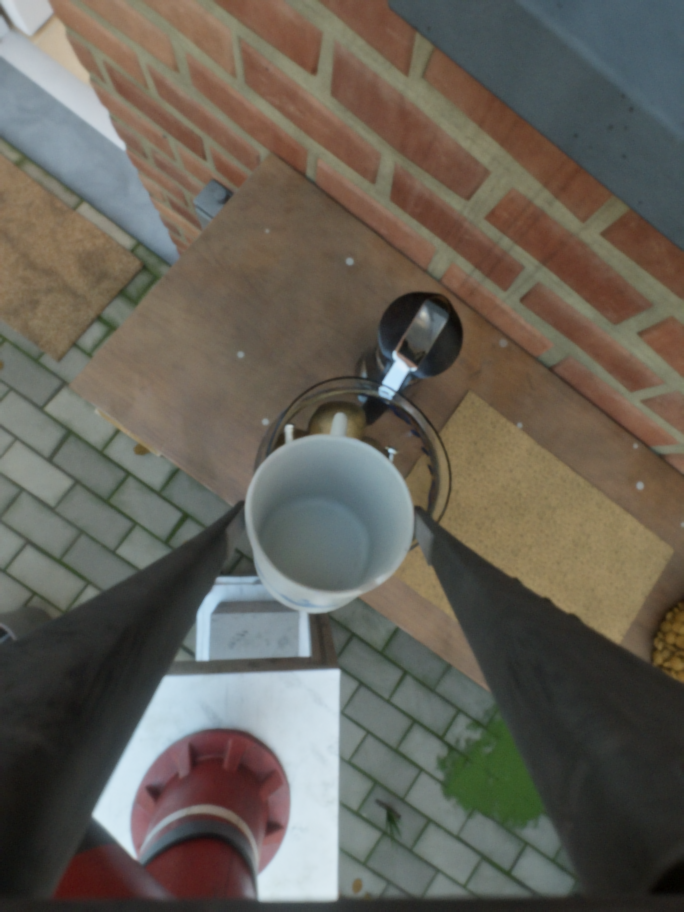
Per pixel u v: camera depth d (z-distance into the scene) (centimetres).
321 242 50.7
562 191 33.1
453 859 125.8
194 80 49.2
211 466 47.3
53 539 118.5
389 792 125.3
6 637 114.7
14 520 117.6
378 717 126.1
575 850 5.3
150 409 46.9
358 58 34.7
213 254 49.0
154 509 122.2
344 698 125.2
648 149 23.9
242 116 49.3
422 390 51.0
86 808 5.5
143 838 50.4
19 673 5.8
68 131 126.5
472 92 31.1
